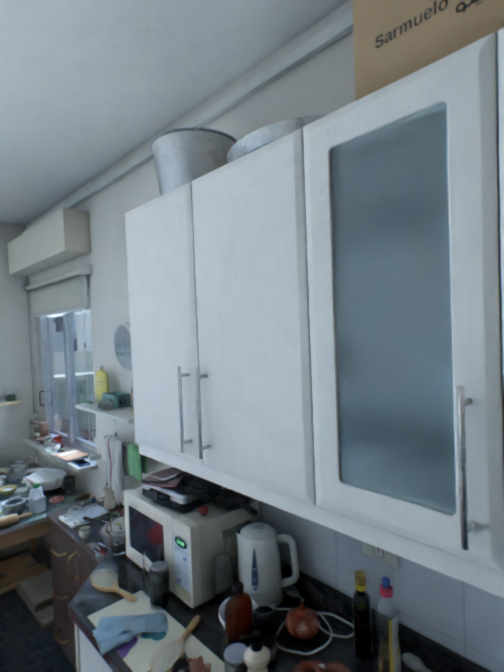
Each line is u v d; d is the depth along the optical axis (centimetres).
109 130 207.3
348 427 95.6
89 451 310.8
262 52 153.2
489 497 74.0
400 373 85.8
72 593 230.5
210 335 129.9
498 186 71.8
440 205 78.5
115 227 252.3
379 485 90.6
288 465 108.5
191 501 157.4
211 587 150.0
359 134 89.1
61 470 312.3
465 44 78.6
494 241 71.8
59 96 176.6
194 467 143.4
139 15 133.5
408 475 85.6
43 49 147.7
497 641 107.6
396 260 85.3
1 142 216.4
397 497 87.6
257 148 113.2
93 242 276.2
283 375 108.3
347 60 131.8
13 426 372.0
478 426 74.6
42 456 376.4
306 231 102.0
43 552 371.3
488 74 71.3
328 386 98.0
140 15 133.5
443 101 76.7
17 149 225.0
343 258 94.4
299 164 101.6
